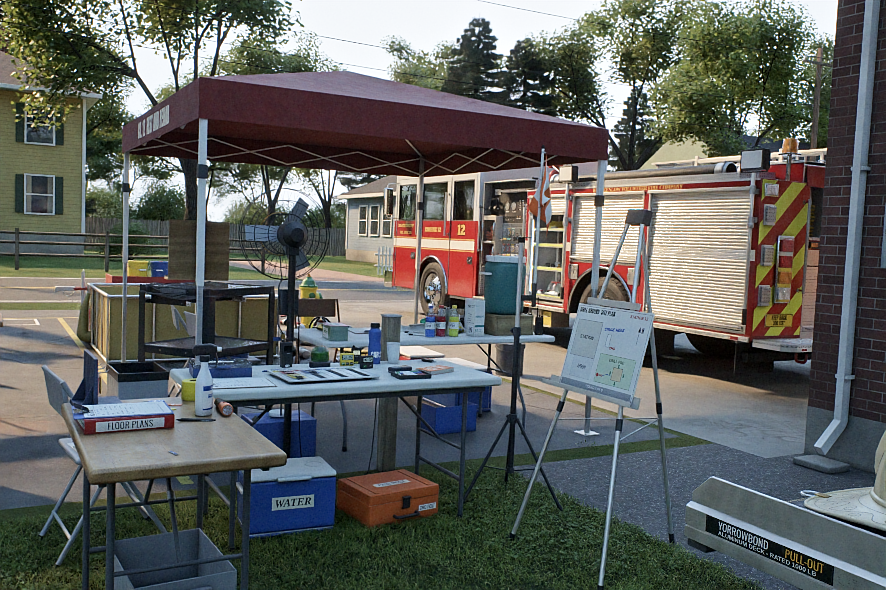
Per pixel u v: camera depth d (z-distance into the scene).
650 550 3.946
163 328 8.784
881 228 5.478
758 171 8.108
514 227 12.283
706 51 37.419
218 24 29.033
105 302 8.812
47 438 5.538
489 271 6.172
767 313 8.355
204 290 5.119
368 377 3.994
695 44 36.975
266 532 3.892
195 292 5.148
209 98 4.764
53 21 26.808
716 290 8.690
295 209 4.949
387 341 4.998
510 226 12.376
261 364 8.946
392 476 4.402
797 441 6.354
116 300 8.538
